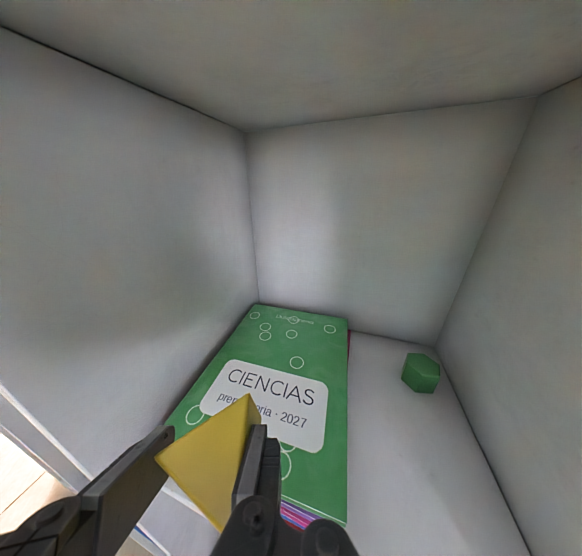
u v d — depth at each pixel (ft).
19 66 0.308
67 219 0.380
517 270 0.600
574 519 0.397
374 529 0.502
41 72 0.329
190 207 0.665
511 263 0.625
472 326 0.769
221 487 0.225
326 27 0.313
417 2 0.273
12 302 0.329
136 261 0.515
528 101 0.610
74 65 0.365
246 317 1.052
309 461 0.504
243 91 0.523
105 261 0.449
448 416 0.736
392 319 1.065
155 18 0.287
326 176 0.884
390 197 0.835
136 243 0.510
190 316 0.726
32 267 0.345
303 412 0.612
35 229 0.343
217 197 0.791
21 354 0.345
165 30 0.310
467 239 0.807
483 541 0.482
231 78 0.457
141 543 1.745
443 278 0.897
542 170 0.559
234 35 0.325
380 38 0.341
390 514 0.524
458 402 0.780
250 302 1.194
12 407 1.047
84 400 0.442
